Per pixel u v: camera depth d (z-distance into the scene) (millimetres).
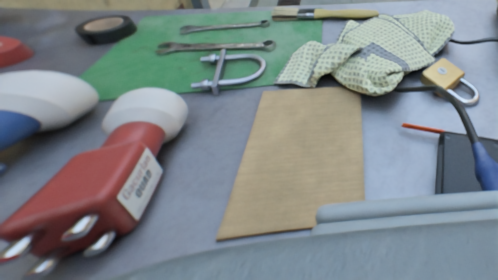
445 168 323
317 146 358
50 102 364
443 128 383
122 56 493
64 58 493
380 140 369
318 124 383
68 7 862
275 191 317
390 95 427
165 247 288
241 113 403
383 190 321
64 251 283
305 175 330
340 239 56
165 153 359
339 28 561
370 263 53
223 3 2284
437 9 615
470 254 54
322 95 421
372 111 404
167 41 514
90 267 287
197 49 501
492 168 200
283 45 516
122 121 329
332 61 422
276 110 401
